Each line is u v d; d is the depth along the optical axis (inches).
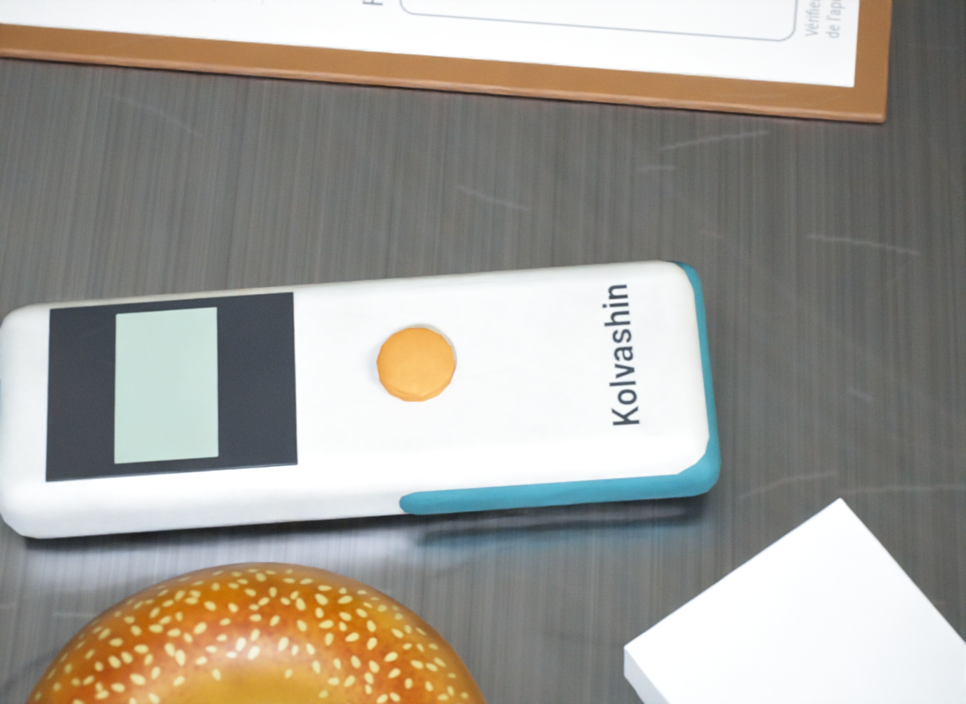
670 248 23.76
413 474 21.93
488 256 23.82
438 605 22.27
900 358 23.12
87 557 22.64
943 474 22.58
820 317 23.35
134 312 22.63
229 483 21.95
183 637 20.82
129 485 21.96
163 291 23.83
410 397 22.02
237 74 24.88
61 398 22.28
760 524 22.46
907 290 23.43
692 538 22.43
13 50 25.00
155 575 22.53
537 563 22.40
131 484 21.96
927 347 23.16
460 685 20.73
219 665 20.82
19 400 22.33
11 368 22.51
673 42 24.60
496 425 21.98
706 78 24.43
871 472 22.63
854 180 23.99
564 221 23.95
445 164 24.30
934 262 23.55
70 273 23.97
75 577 22.56
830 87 24.32
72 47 24.97
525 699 21.84
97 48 24.95
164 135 24.61
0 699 22.08
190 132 24.61
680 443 21.86
